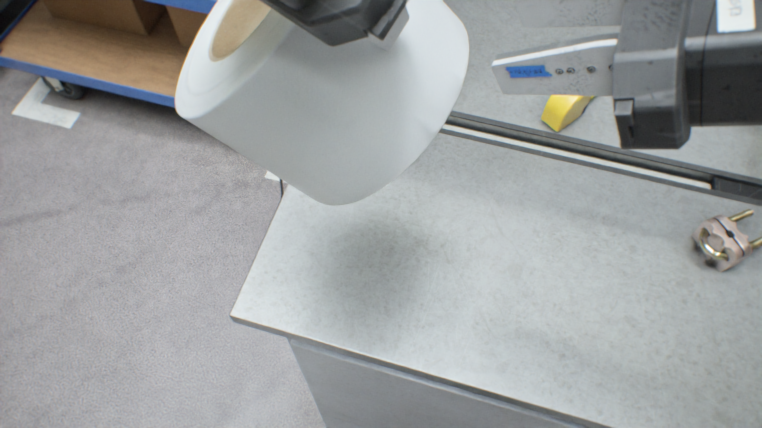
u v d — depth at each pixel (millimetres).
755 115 228
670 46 214
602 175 650
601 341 554
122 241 1517
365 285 584
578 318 566
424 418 835
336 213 627
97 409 1302
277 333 572
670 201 633
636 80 221
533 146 687
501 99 707
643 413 520
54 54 1583
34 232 1532
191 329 1395
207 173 1625
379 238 611
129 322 1405
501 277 588
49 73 1560
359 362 691
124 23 1593
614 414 520
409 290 581
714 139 675
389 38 282
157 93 1494
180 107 333
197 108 309
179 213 1559
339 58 285
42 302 1432
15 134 1697
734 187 646
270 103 290
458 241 609
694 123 242
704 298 576
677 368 541
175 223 1544
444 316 567
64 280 1462
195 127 1708
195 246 1509
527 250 603
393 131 317
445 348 551
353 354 557
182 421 1288
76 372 1344
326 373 776
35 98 1766
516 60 270
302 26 225
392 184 646
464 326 562
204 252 1500
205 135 1693
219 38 354
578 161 660
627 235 612
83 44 1601
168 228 1536
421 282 586
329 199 360
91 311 1420
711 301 574
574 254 601
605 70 256
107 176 1621
